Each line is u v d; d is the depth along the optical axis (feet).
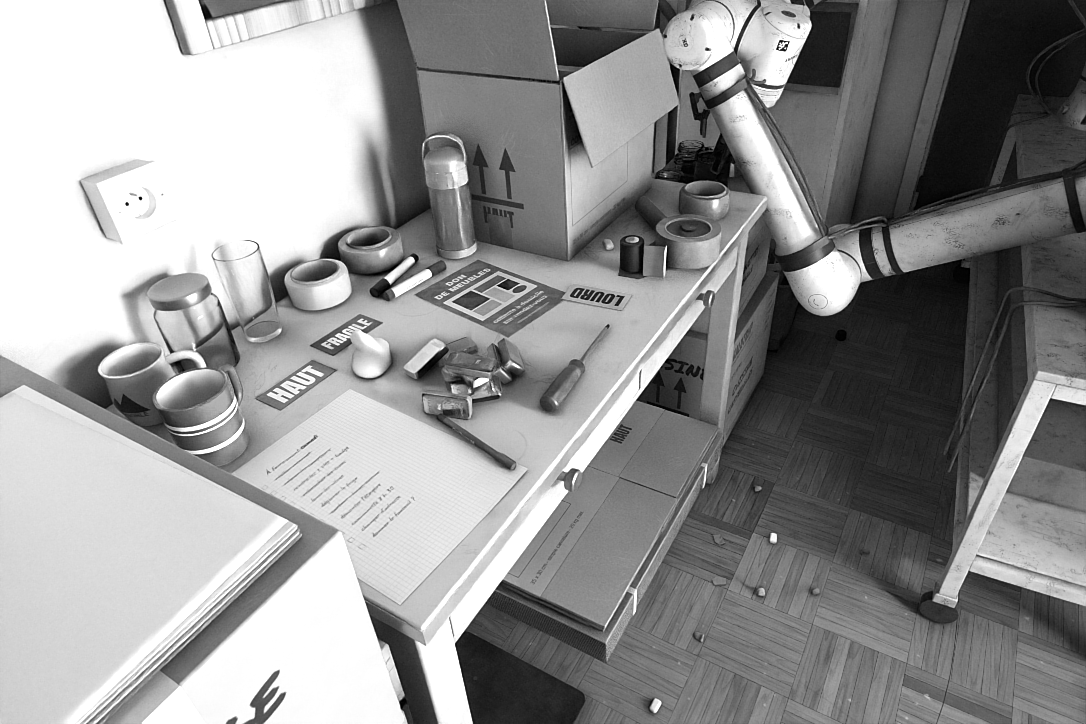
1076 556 4.297
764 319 6.340
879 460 6.030
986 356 5.937
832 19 6.031
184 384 2.769
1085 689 4.363
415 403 3.017
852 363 7.139
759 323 6.190
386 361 3.204
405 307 3.664
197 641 1.621
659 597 5.064
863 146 8.261
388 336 3.451
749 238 5.400
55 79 2.663
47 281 2.825
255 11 3.215
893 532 5.410
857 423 6.419
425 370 3.145
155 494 1.937
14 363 2.606
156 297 3.011
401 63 4.186
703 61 4.262
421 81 3.818
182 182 3.205
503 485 2.590
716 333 5.062
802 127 6.870
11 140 2.593
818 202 7.179
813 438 6.293
